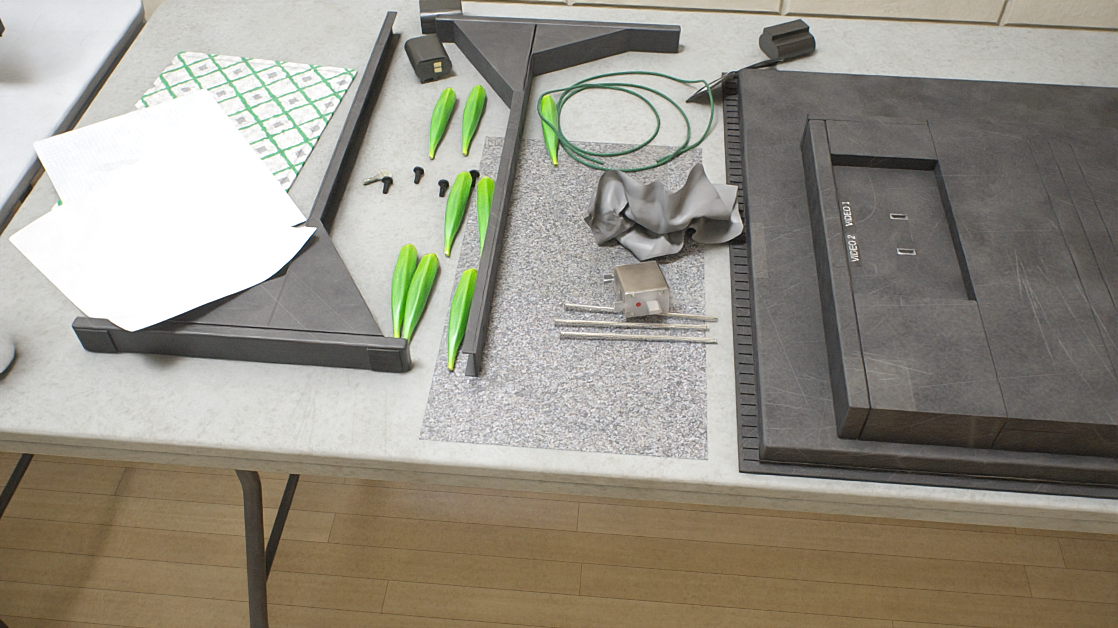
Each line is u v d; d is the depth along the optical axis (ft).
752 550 5.247
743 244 3.340
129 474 5.571
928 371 2.664
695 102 3.922
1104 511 2.674
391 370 2.977
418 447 2.804
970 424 2.596
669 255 3.329
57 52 4.171
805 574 5.152
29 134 3.787
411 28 4.291
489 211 3.384
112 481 5.539
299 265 3.135
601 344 3.062
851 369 2.669
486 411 2.888
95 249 3.337
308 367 3.003
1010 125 3.404
